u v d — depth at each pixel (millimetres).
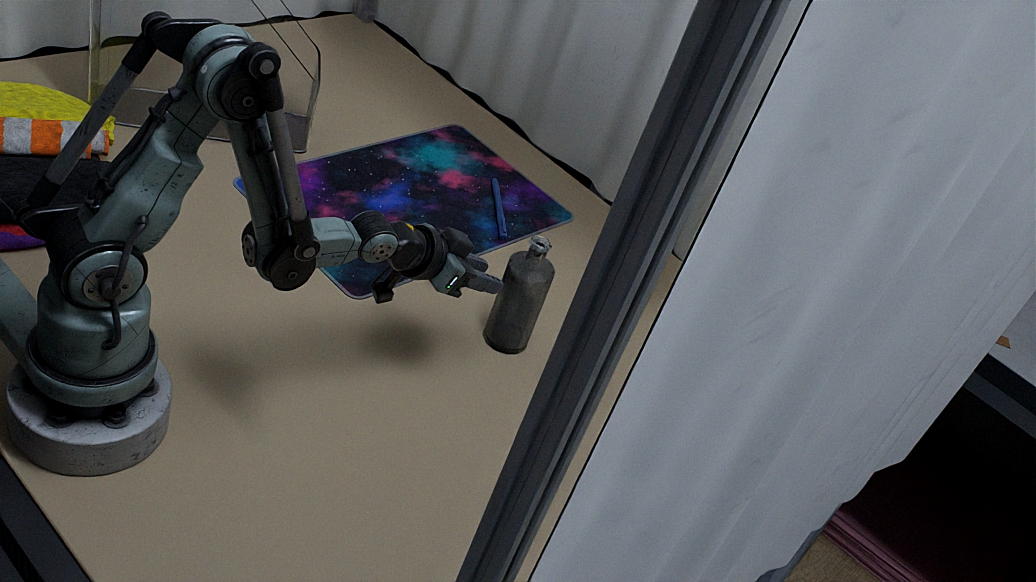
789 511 875
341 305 1235
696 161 342
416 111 1628
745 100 1372
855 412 795
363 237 1012
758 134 330
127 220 847
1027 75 528
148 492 965
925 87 408
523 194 1527
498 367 1228
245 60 777
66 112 1273
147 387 987
